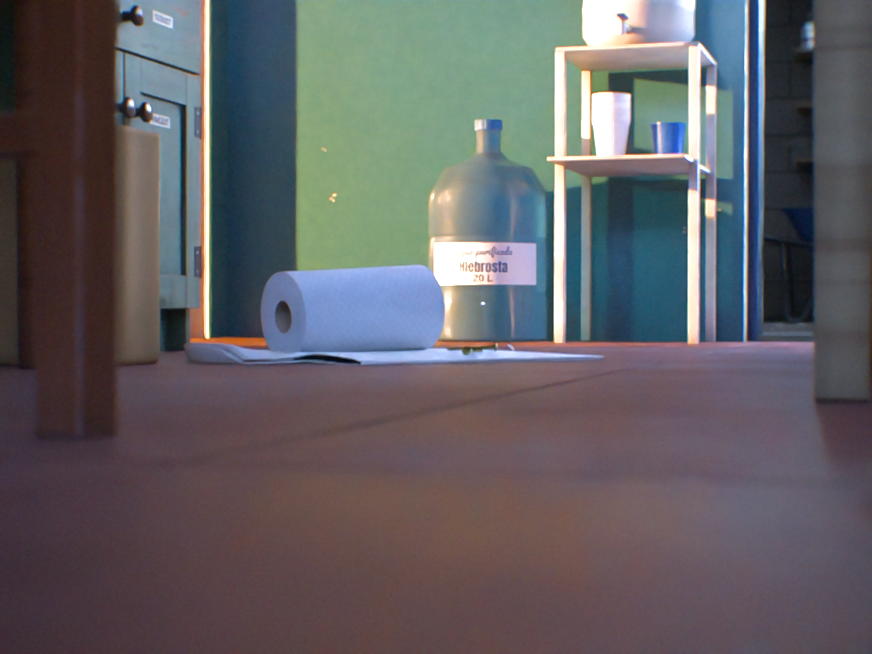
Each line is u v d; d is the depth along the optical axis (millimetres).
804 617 384
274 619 380
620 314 3681
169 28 2649
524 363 2154
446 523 550
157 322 2102
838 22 1265
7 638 357
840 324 1268
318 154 3888
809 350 2875
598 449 841
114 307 918
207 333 3869
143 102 2515
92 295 902
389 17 3833
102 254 909
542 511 583
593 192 3696
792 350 2872
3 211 2068
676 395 1367
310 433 946
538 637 360
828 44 1267
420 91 3813
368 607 395
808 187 9121
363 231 3857
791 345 3268
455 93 3788
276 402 1251
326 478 694
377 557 474
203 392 1395
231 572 447
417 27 3813
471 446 857
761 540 511
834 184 1268
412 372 1842
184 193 2716
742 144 3599
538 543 504
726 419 1072
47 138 902
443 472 721
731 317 3610
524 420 1057
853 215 1264
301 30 3897
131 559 469
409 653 343
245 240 3945
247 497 624
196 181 2752
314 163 3891
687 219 3635
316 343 2194
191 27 2729
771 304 9186
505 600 405
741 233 3601
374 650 345
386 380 1637
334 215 3878
